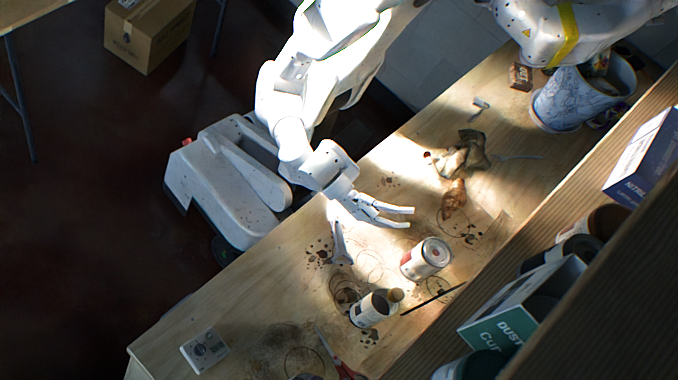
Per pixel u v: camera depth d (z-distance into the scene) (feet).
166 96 8.464
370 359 4.067
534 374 1.460
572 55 3.881
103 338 6.816
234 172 6.565
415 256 4.197
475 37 7.241
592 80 4.818
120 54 8.552
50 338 6.719
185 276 7.312
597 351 1.517
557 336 1.517
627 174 3.038
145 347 3.854
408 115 8.752
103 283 7.102
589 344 1.522
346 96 5.055
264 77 4.373
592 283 1.606
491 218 4.752
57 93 8.186
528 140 5.183
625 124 3.435
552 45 3.695
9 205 7.346
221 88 8.687
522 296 2.366
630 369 1.509
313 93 4.792
